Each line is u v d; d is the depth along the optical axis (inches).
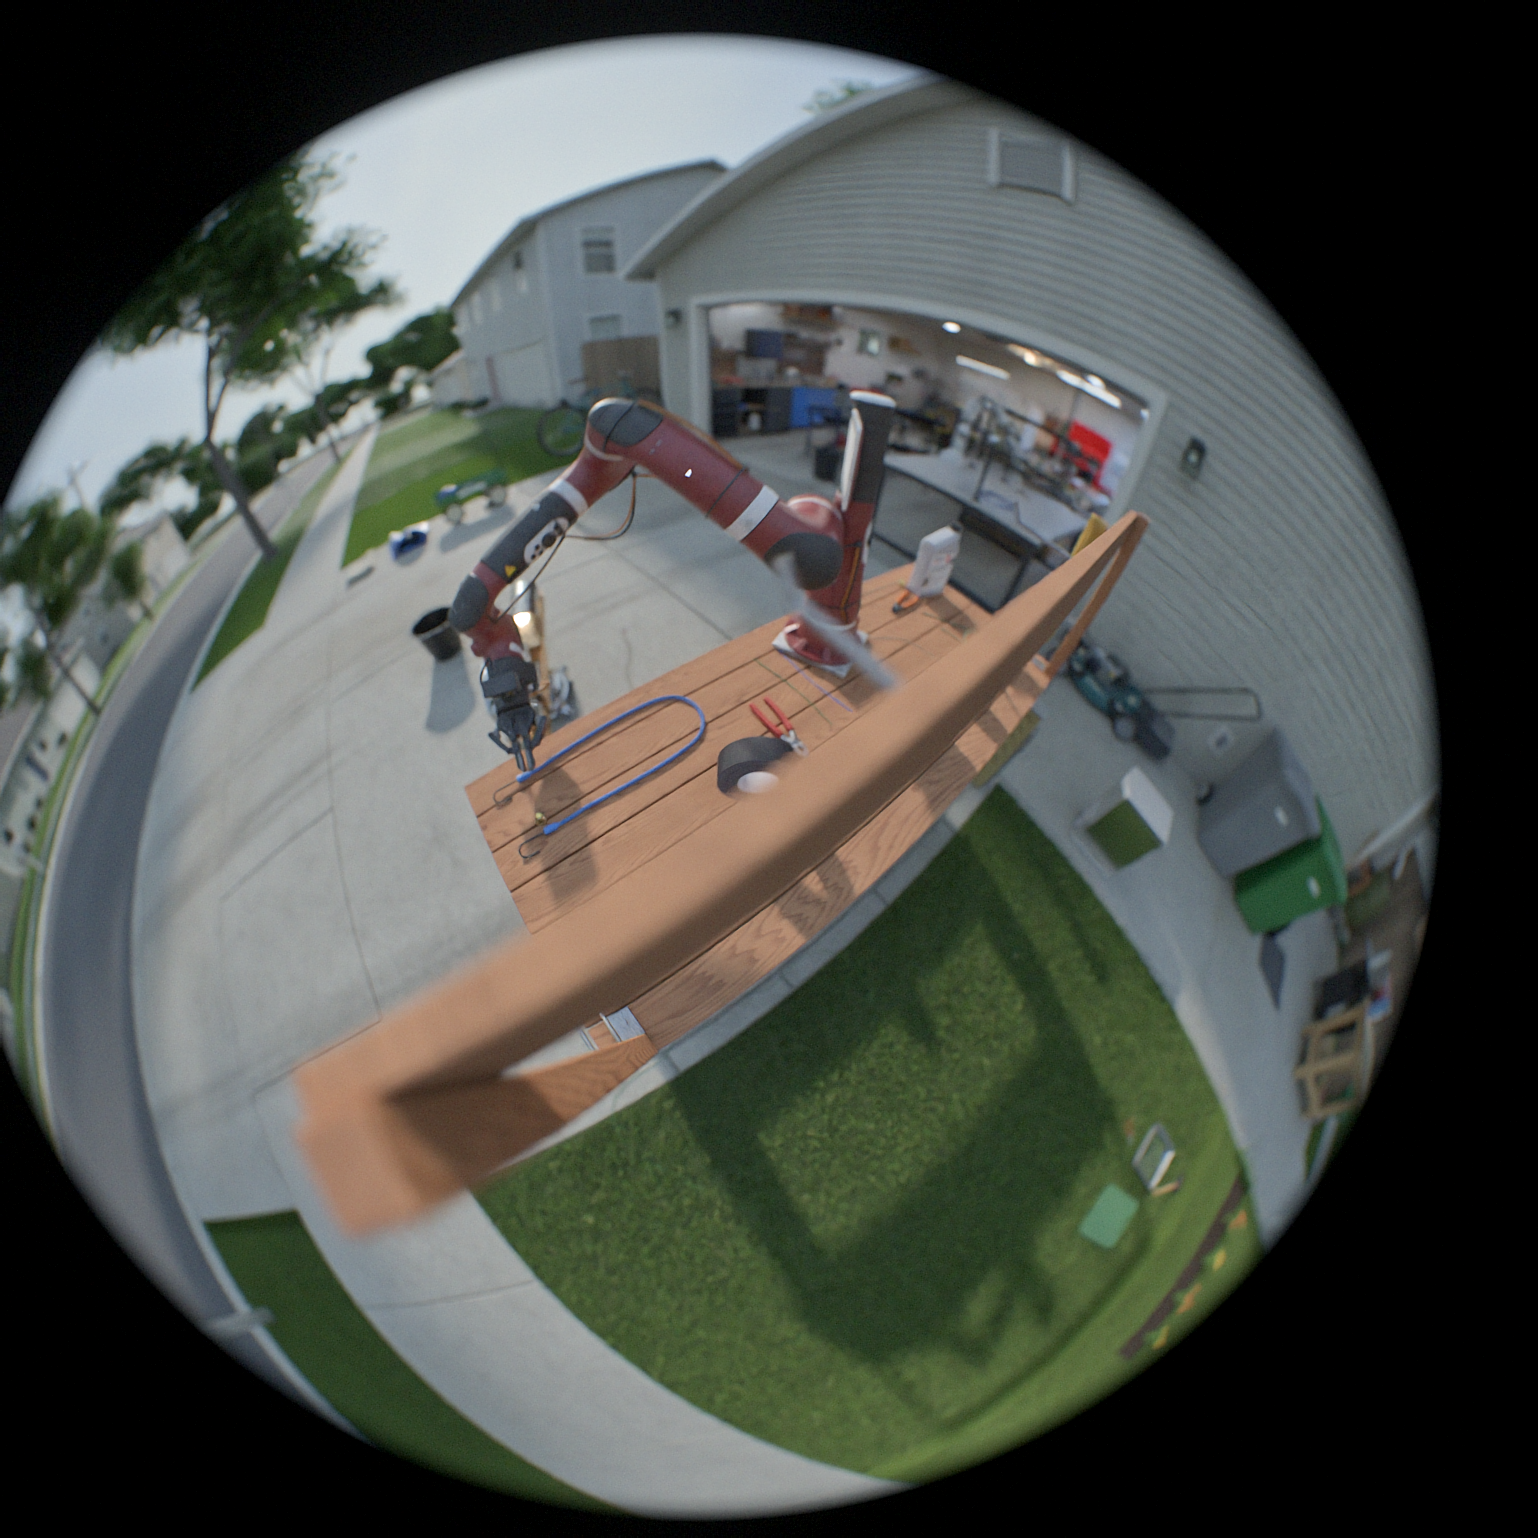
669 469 21.09
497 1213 33.59
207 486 769.99
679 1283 29.02
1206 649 52.23
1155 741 68.45
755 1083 46.96
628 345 205.78
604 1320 23.73
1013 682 38.11
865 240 48.84
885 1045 48.48
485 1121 4.24
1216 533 34.68
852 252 55.61
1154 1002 41.85
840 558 25.18
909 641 40.93
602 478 25.08
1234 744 51.38
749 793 4.80
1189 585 49.76
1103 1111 34.05
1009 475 101.73
